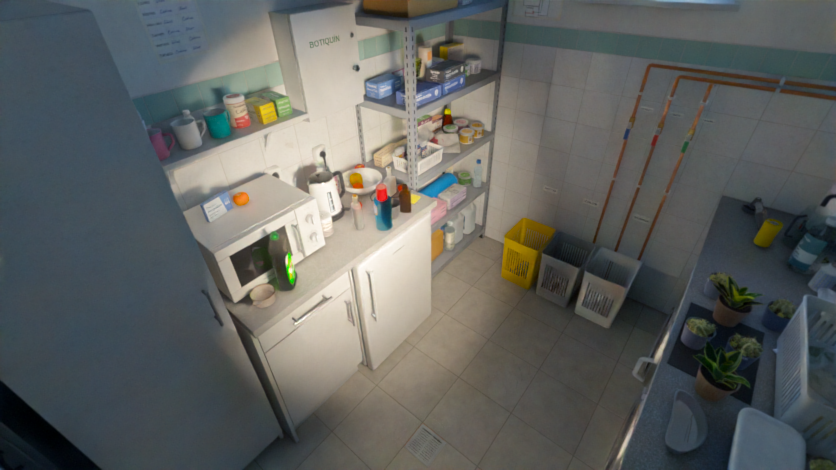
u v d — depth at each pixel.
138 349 1.222
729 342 1.246
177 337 1.313
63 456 1.322
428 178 2.306
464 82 2.293
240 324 1.504
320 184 1.866
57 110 0.875
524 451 1.921
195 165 1.663
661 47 1.927
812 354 1.268
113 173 1.001
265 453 1.954
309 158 2.118
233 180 1.822
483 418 2.059
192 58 1.508
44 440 1.259
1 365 0.965
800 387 1.025
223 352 1.487
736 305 1.322
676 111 2.012
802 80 1.667
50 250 0.957
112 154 0.985
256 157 1.871
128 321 1.167
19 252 0.913
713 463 1.031
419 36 2.437
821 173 1.766
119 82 0.943
